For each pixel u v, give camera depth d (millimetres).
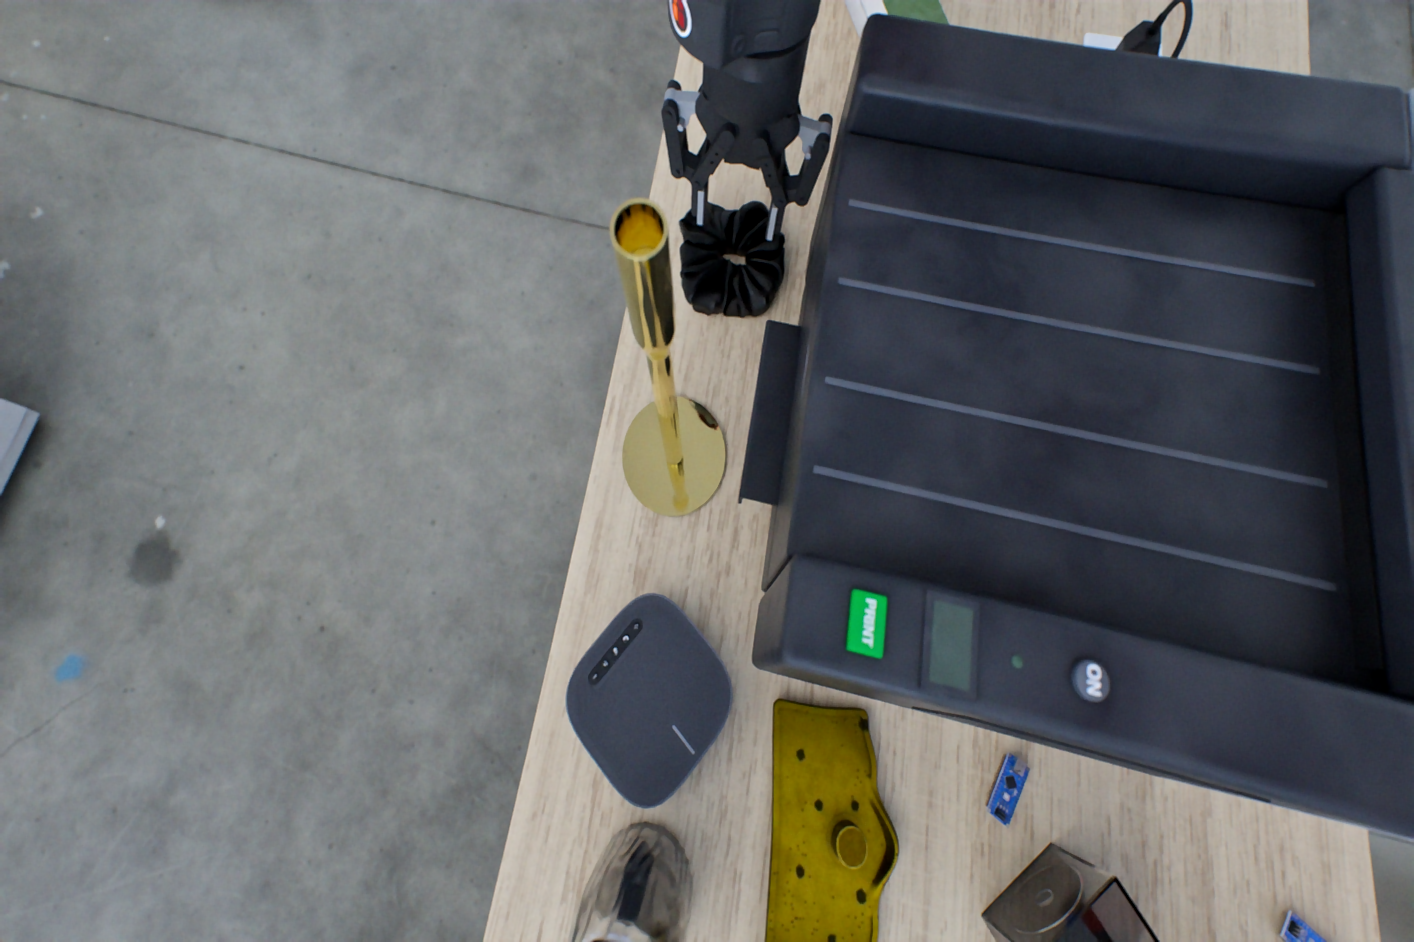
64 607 1459
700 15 355
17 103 1775
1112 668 299
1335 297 377
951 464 357
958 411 364
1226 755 291
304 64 1823
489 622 1451
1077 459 358
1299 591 342
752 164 490
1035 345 375
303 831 1349
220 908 1317
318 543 1494
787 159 635
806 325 464
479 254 1685
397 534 1500
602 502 547
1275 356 374
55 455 1543
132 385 1586
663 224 275
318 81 1810
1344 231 380
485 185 1737
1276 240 393
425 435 1561
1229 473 357
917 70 383
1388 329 345
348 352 1613
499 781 1371
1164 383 370
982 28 674
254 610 1457
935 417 364
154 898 1322
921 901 475
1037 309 381
